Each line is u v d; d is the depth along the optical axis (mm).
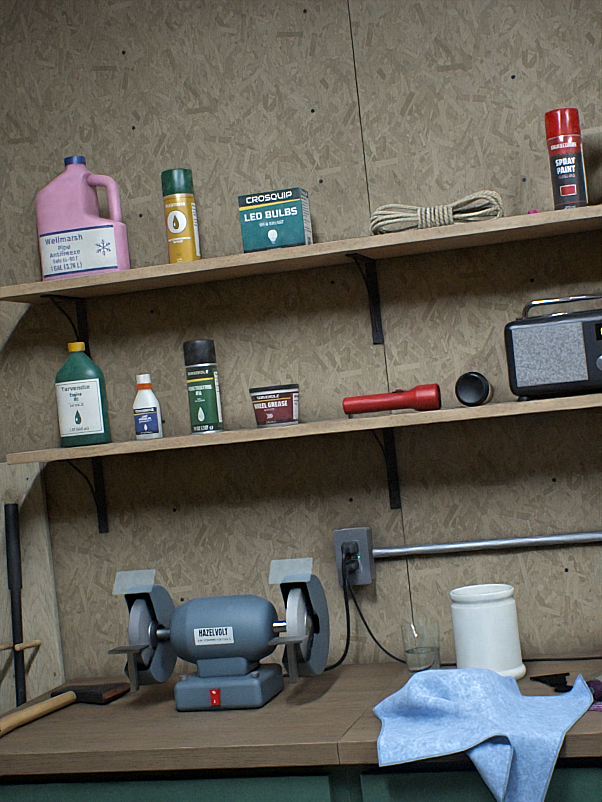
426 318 2768
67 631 2997
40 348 2999
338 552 2772
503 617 2486
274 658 2871
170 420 2921
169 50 2904
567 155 2545
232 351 2881
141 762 2271
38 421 3005
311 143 2825
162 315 2921
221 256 2883
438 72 2751
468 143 2738
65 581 2996
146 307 2930
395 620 2799
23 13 2993
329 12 2808
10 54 3003
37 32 2985
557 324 2558
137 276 2696
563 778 2106
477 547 2730
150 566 2941
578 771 2100
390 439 2788
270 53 2844
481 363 2740
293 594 2502
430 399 2610
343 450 2821
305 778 2217
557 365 2557
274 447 2860
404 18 2767
